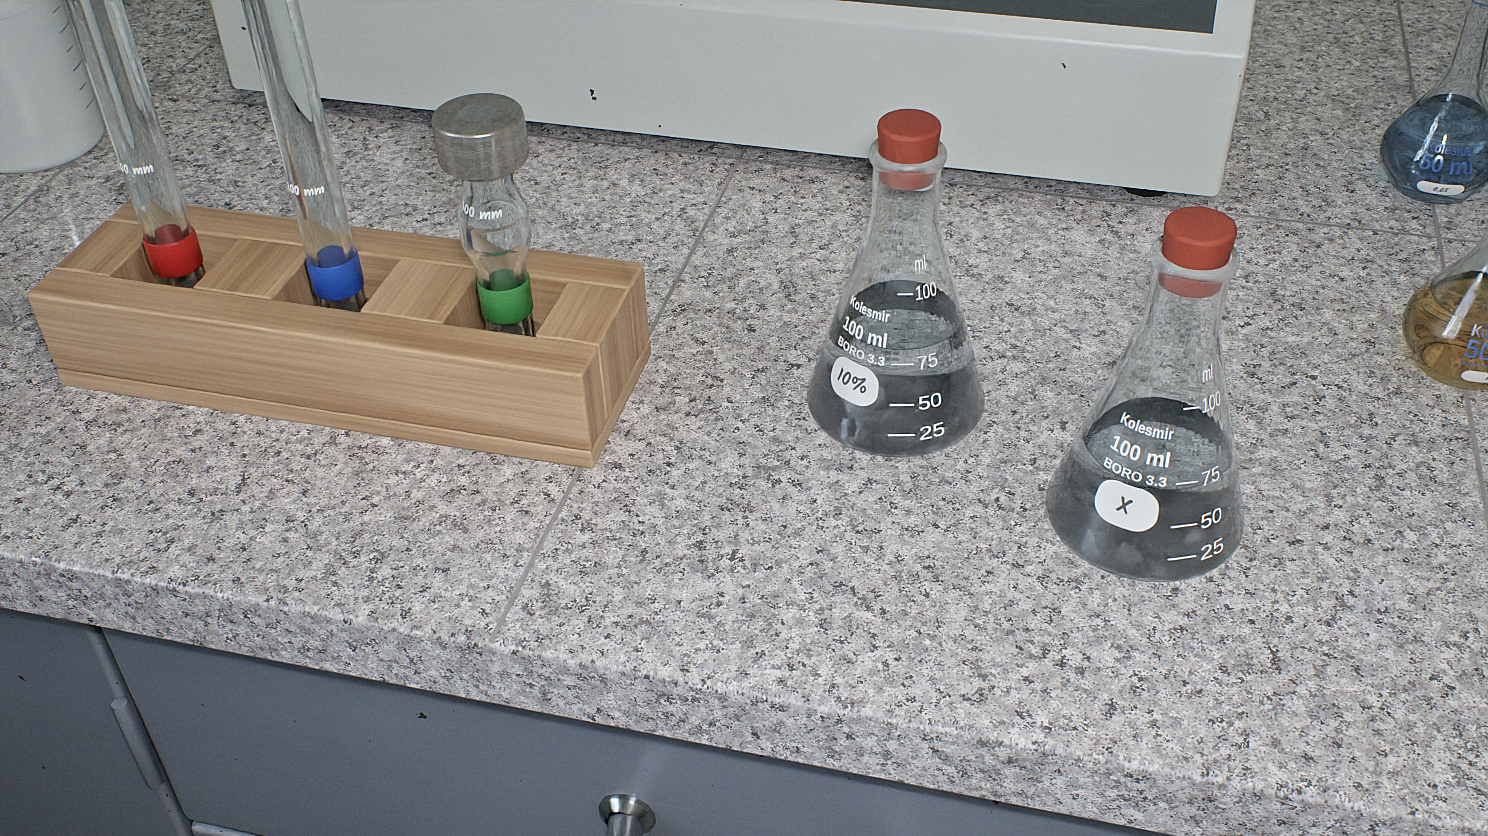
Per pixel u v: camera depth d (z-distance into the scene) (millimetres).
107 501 507
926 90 623
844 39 618
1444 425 525
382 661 473
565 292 524
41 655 560
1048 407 536
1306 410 533
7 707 591
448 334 506
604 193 655
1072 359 558
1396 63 737
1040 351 562
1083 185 653
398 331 508
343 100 726
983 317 579
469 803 551
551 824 546
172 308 521
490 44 662
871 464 514
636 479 511
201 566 482
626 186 659
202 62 760
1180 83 594
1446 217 628
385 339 505
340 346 507
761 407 539
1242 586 467
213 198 658
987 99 619
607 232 631
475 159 468
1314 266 602
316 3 671
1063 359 558
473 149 466
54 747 602
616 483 509
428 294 525
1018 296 590
